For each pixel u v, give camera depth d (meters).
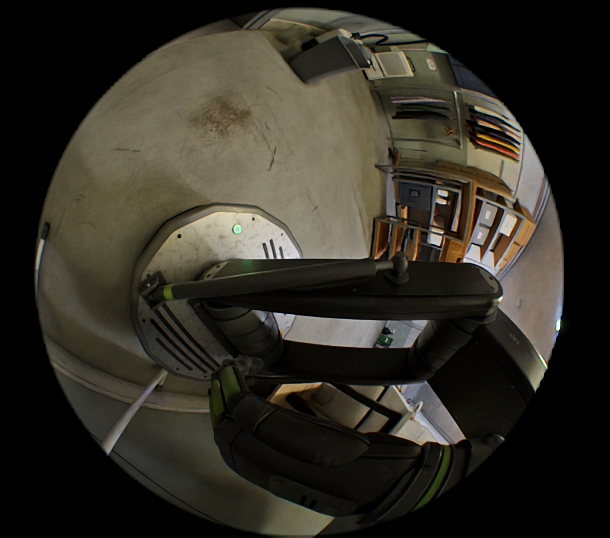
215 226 0.284
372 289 0.172
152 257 0.208
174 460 0.151
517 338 0.062
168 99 0.177
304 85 0.467
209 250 0.290
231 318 0.249
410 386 4.031
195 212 0.248
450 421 1.092
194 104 0.253
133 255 0.315
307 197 0.773
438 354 0.192
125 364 0.304
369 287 0.176
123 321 0.309
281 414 0.052
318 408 1.237
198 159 0.371
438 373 0.197
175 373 0.277
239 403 0.055
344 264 0.171
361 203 1.214
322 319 1.291
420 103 0.754
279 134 0.531
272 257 0.415
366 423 0.753
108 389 0.174
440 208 1.822
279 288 0.178
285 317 0.527
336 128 0.743
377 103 1.006
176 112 0.229
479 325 0.121
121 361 0.290
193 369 0.316
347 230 1.158
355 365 0.329
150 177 0.282
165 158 0.291
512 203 0.642
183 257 0.254
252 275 0.180
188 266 0.266
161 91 0.135
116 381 0.242
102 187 0.165
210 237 0.284
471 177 0.866
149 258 0.204
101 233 0.209
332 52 0.214
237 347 0.306
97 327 0.218
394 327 5.573
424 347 0.230
